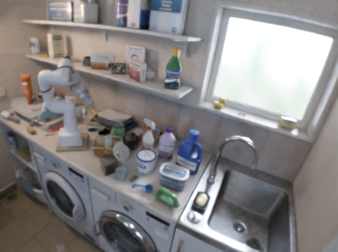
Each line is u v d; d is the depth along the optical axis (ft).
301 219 2.865
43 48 5.640
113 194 3.507
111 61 4.355
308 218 2.644
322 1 2.602
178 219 2.930
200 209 3.015
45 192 5.199
